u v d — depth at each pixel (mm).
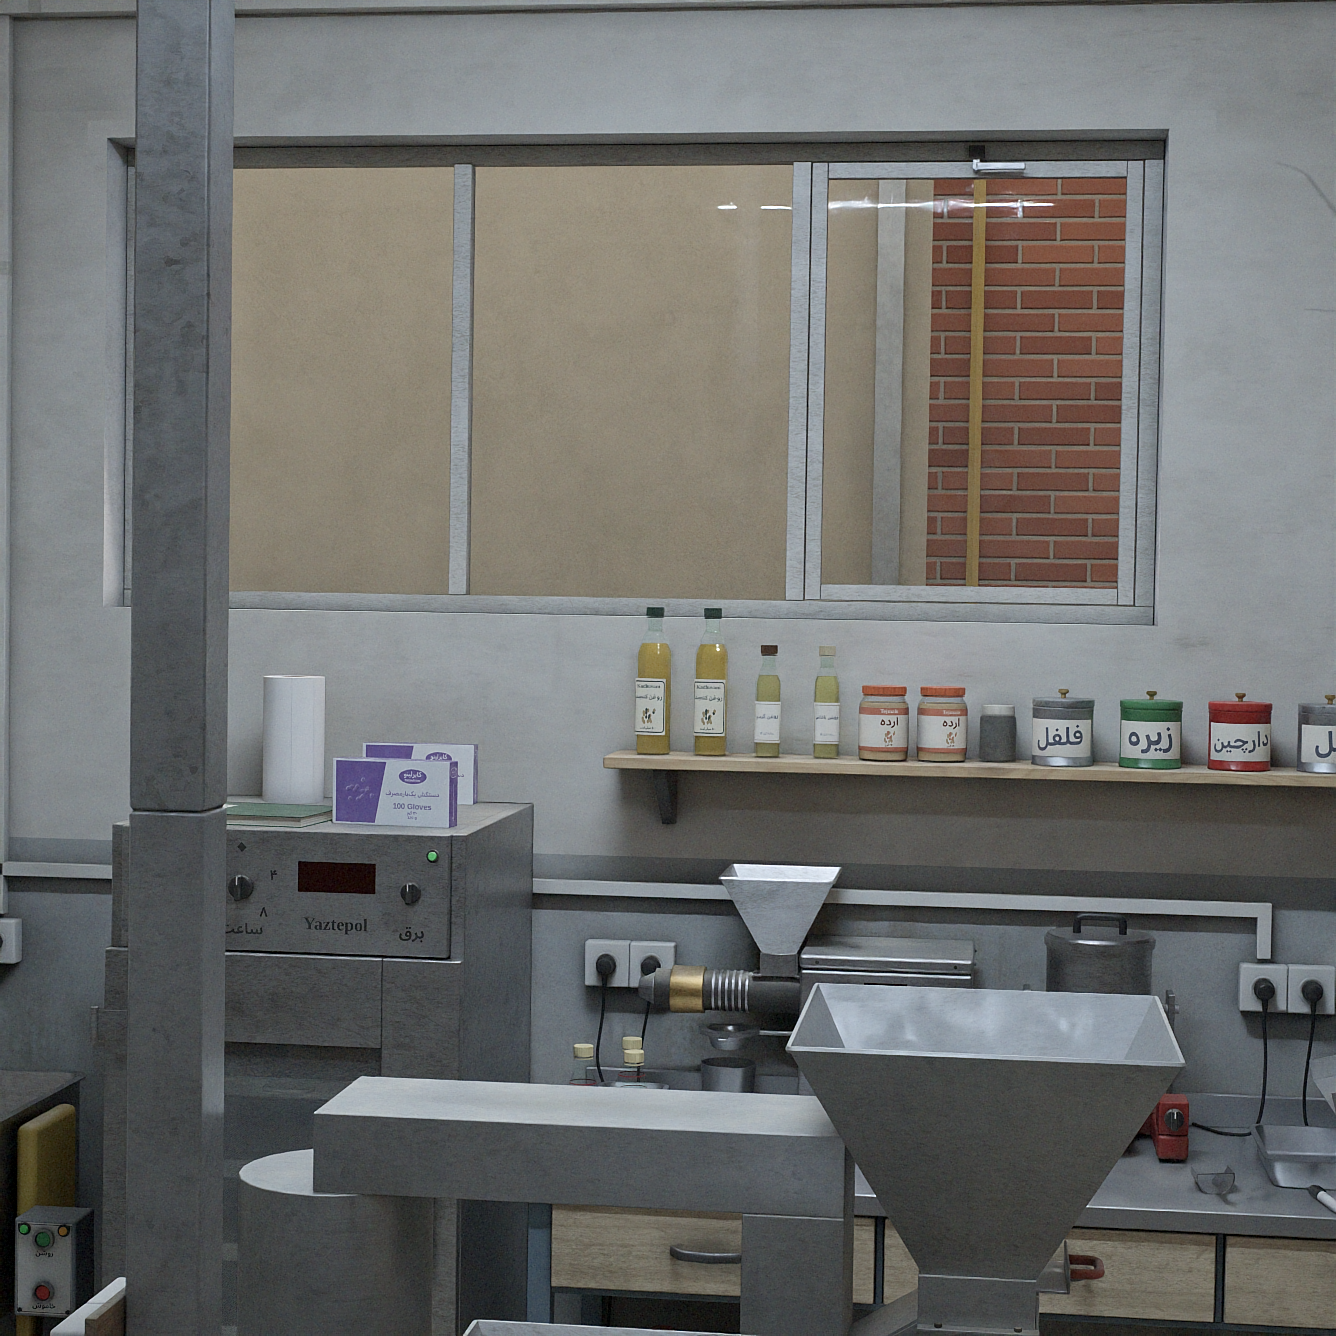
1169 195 4317
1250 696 4326
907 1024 2543
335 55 4509
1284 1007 4298
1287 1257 3746
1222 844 4341
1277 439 4306
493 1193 2352
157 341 2121
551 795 4500
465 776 4393
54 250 4593
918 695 4404
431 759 4400
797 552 4530
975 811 4397
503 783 4511
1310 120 4280
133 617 2132
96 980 4628
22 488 4616
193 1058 2137
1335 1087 4053
